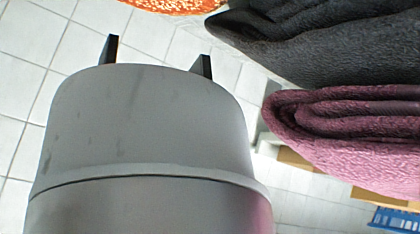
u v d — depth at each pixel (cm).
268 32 25.4
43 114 94.0
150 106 12.7
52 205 10.0
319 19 21.7
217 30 28.6
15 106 89.3
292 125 24.7
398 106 18.8
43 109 93.9
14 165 89.7
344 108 21.5
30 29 90.4
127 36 108.6
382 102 19.4
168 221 9.3
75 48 98.5
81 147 11.6
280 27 24.2
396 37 18.3
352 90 21.2
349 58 21.3
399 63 20.1
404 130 19.1
